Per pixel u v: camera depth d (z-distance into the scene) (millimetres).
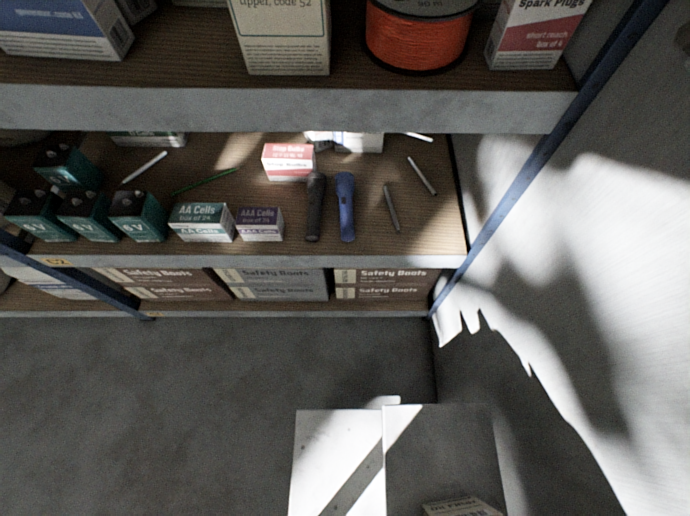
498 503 519
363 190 794
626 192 323
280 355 1101
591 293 370
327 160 835
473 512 440
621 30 329
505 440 577
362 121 394
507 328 572
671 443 280
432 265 758
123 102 369
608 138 346
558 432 429
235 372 1074
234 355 1098
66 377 1061
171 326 1139
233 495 926
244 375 1070
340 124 398
